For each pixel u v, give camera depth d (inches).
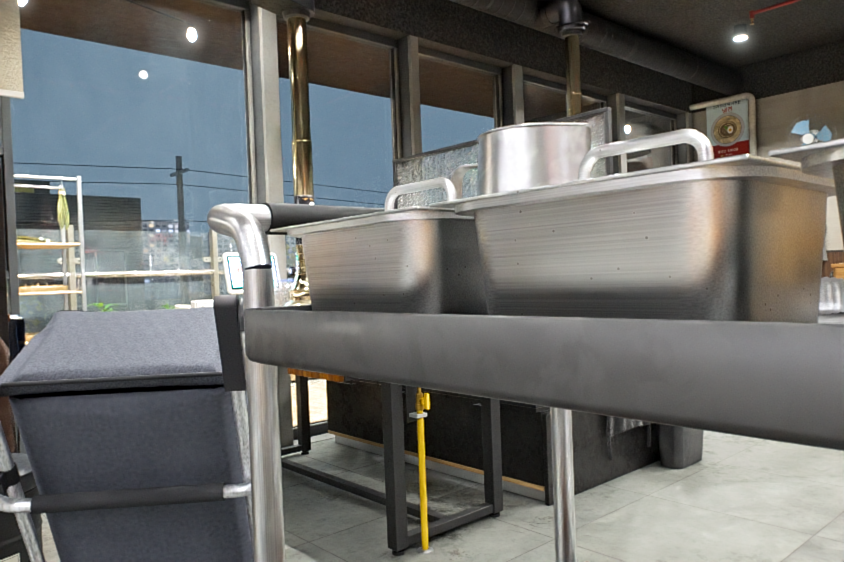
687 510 97.65
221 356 39.73
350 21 157.40
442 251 15.90
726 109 255.36
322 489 113.99
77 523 45.27
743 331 8.77
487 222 13.80
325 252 18.42
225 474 45.17
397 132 171.30
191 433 43.05
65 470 43.25
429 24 171.91
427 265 15.82
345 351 15.60
